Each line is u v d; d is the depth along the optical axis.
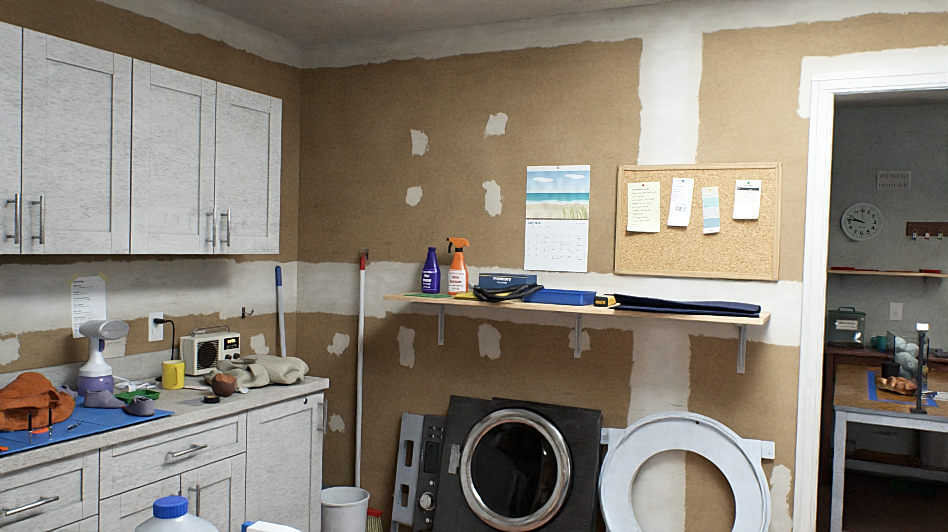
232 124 2.933
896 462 4.699
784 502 2.837
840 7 2.727
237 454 2.676
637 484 3.079
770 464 2.856
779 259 2.831
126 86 2.484
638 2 3.006
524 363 3.287
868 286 5.022
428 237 3.485
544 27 3.221
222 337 3.172
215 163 2.851
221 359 3.173
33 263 2.567
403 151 3.536
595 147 3.132
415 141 3.507
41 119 2.225
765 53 2.840
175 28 3.070
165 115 2.641
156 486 2.351
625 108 3.075
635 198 3.052
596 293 3.141
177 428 2.418
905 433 4.943
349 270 3.680
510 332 3.314
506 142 3.307
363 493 3.550
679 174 2.976
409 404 3.544
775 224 2.820
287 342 3.774
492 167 3.338
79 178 2.353
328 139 3.721
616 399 3.112
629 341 3.084
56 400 2.193
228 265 3.388
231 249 2.943
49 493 2.037
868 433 5.037
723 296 2.921
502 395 3.335
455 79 3.411
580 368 3.177
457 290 3.280
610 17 3.096
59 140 2.288
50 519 2.034
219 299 3.347
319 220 3.754
